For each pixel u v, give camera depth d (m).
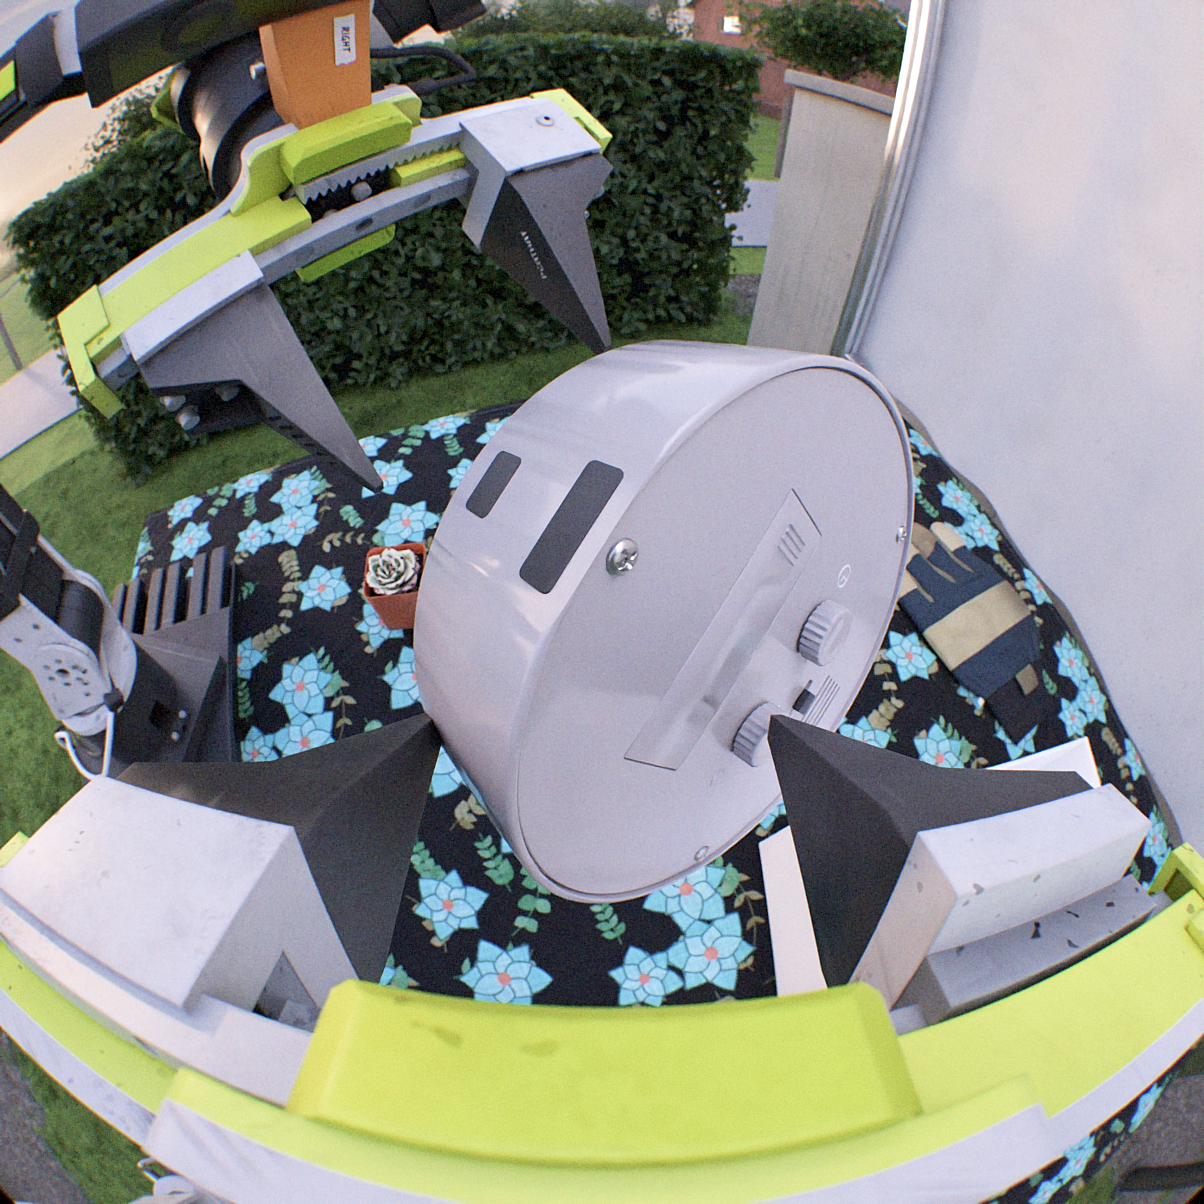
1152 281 0.269
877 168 0.860
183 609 0.462
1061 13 0.142
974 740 0.430
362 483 0.130
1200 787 0.316
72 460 1.726
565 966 0.331
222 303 0.099
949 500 0.607
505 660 0.078
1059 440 0.470
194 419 0.117
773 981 0.323
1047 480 0.501
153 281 0.098
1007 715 0.433
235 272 0.099
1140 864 0.332
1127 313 0.319
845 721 0.444
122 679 0.296
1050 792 0.057
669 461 0.076
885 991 0.051
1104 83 0.169
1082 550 0.475
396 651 0.468
